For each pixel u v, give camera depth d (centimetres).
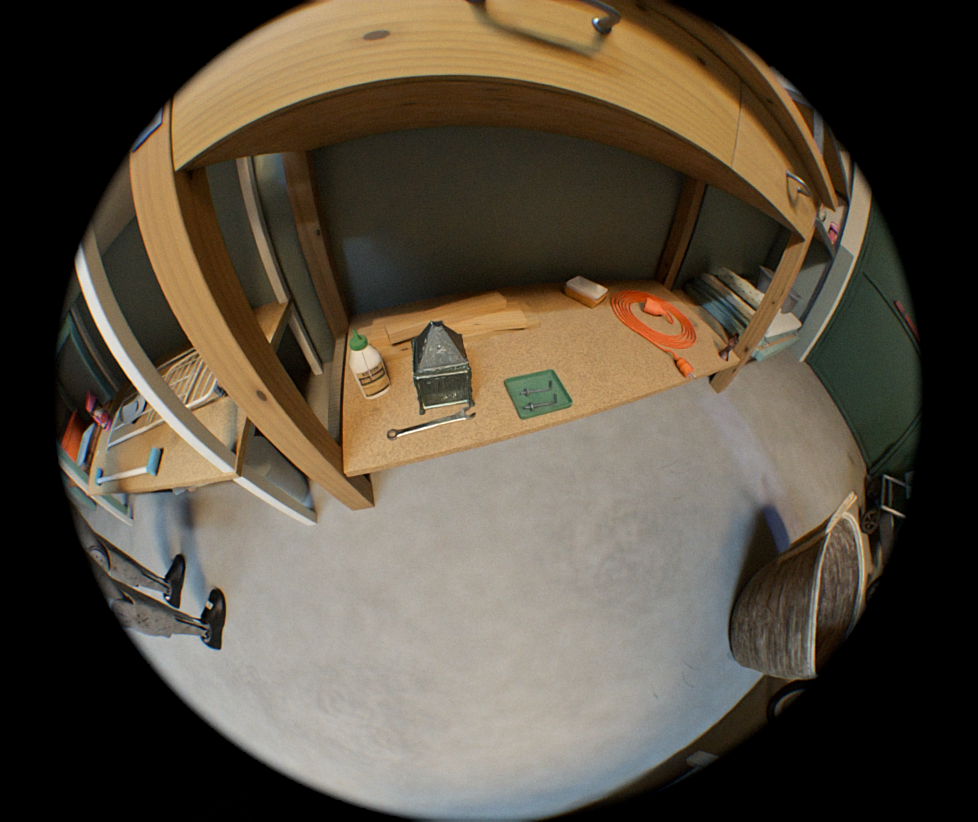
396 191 55.0
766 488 56.3
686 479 61.9
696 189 61.6
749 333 63.1
